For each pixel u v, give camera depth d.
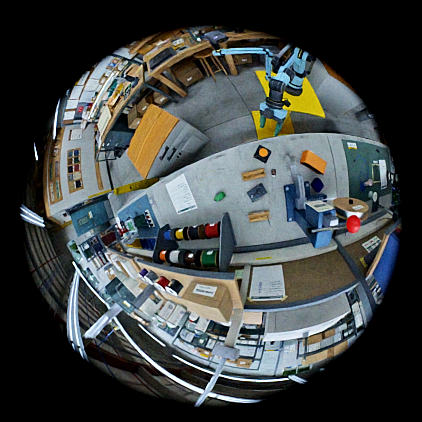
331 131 0.559
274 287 0.452
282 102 0.178
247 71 0.575
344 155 0.255
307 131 0.786
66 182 1.088
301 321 0.250
